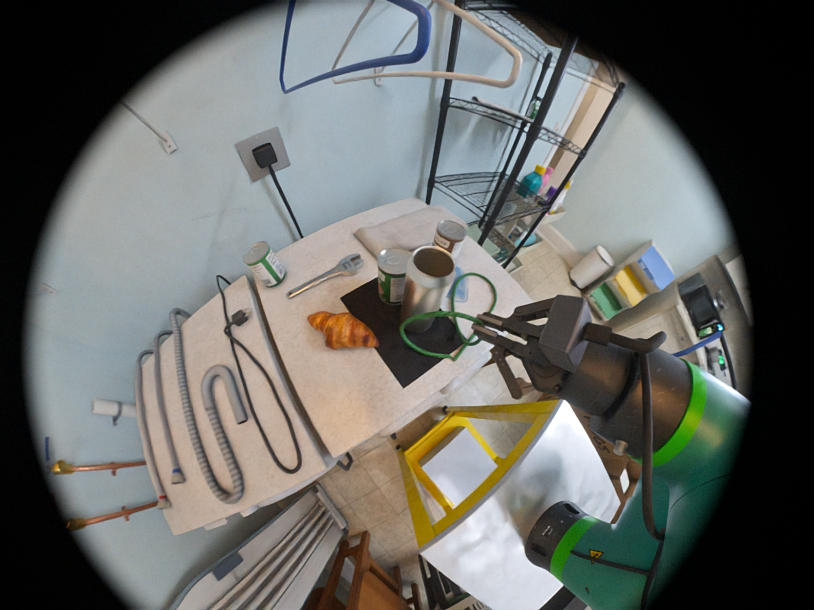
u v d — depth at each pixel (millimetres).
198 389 318
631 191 546
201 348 349
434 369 340
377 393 326
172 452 254
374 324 366
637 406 64
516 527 212
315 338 358
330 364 342
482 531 216
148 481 242
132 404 286
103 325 207
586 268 1271
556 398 928
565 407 281
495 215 466
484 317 212
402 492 957
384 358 345
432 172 537
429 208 489
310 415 312
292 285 400
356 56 130
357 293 389
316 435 341
